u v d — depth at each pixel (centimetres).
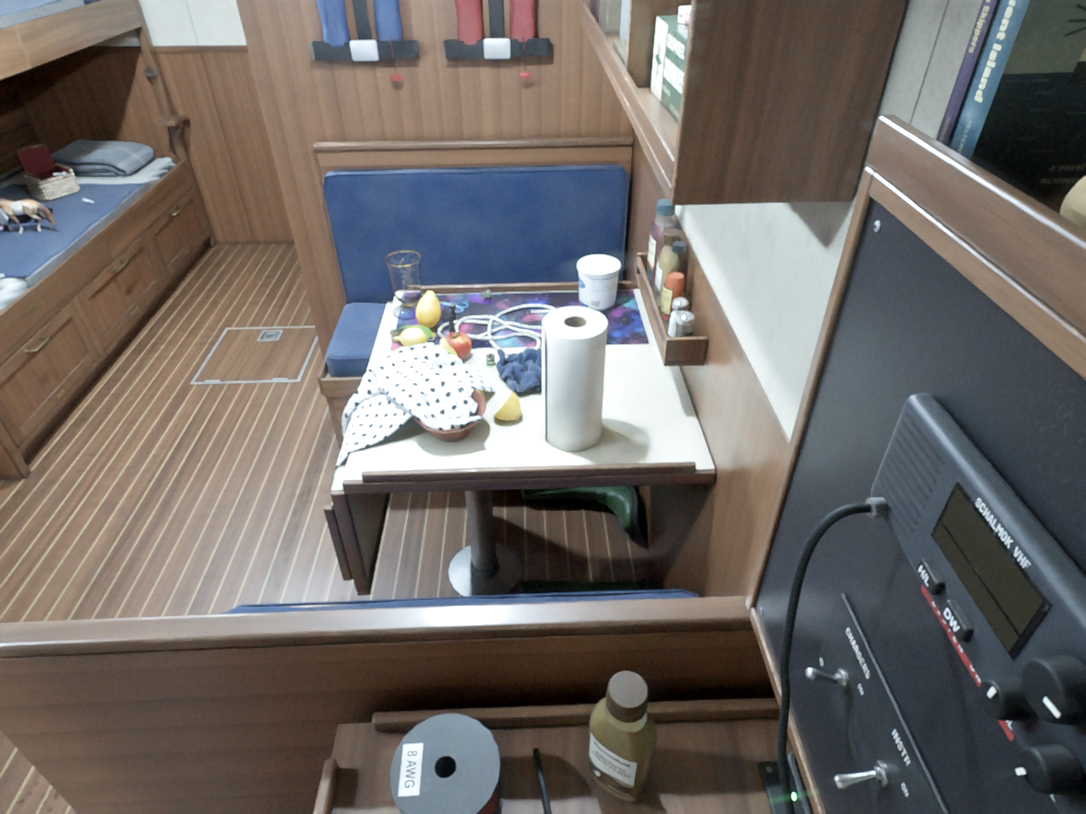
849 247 45.1
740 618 74.9
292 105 211.4
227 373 290.0
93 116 352.5
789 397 95.0
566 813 72.3
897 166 39.2
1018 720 28.2
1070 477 27.9
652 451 136.9
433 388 142.5
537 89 210.8
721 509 129.9
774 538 61.5
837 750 50.0
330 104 211.5
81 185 321.5
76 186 312.3
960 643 32.8
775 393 100.2
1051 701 25.3
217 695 79.9
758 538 109.5
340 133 216.7
